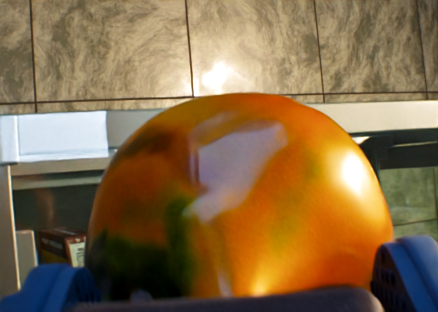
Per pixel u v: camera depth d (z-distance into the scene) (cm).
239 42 146.4
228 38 145.2
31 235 33.7
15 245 32.3
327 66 156.2
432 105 44.7
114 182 14.9
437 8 173.5
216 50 143.8
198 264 12.0
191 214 12.6
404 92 166.2
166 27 139.1
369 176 15.1
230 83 144.7
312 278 13.0
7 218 32.2
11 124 32.6
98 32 132.6
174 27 139.9
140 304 6.2
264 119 14.5
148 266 13.0
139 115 35.5
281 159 13.7
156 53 137.7
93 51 131.9
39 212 76.3
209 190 13.0
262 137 14.0
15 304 11.5
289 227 12.9
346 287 6.1
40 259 76.0
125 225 14.0
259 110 14.8
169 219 12.8
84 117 34.2
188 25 141.3
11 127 32.6
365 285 14.2
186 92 140.1
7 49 124.5
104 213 14.9
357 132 41.7
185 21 141.0
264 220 12.7
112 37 133.8
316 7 156.0
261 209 12.8
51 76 128.0
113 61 133.6
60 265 12.9
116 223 14.3
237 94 15.7
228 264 11.9
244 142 13.9
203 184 13.1
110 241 14.4
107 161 57.6
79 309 6.1
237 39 146.2
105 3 133.6
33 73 126.5
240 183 13.1
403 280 11.2
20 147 32.7
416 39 169.3
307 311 5.8
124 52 134.7
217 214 12.5
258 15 148.9
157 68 137.6
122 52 134.6
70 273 12.6
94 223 15.4
